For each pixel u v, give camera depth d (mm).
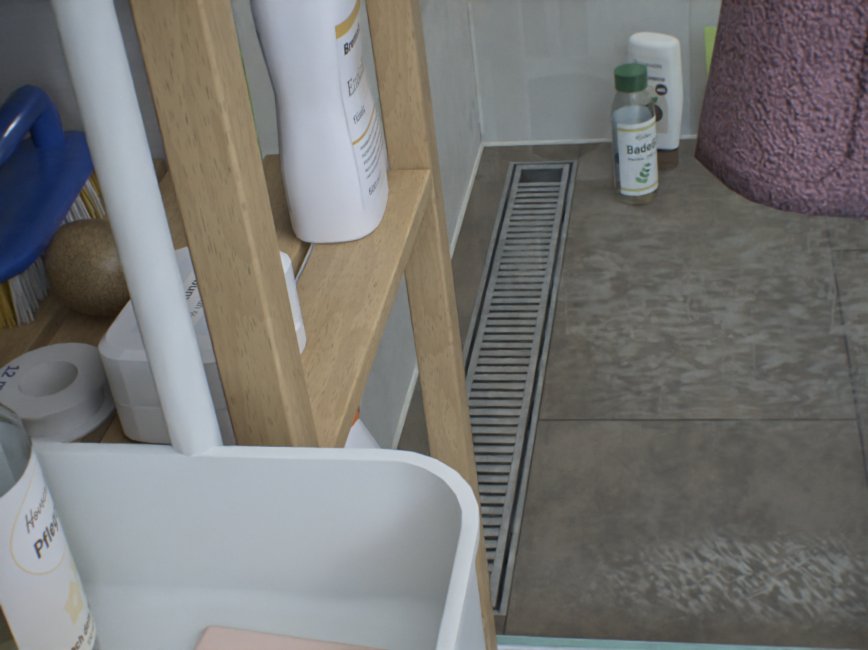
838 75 533
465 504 373
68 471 420
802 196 561
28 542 376
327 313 607
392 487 400
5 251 617
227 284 441
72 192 669
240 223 427
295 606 433
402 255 647
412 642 416
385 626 423
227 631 418
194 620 435
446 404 807
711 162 598
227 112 407
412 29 675
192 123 409
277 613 433
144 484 418
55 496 428
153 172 363
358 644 418
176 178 421
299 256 665
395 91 695
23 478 371
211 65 397
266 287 443
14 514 369
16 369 569
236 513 418
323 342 587
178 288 381
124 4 731
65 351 577
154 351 387
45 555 384
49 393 578
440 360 789
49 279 610
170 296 378
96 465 417
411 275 758
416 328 779
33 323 631
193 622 434
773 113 551
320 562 423
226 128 408
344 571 424
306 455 400
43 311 640
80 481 422
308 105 622
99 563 442
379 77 692
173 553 433
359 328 593
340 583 427
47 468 421
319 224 653
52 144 711
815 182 556
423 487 394
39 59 760
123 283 603
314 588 431
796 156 553
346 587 428
